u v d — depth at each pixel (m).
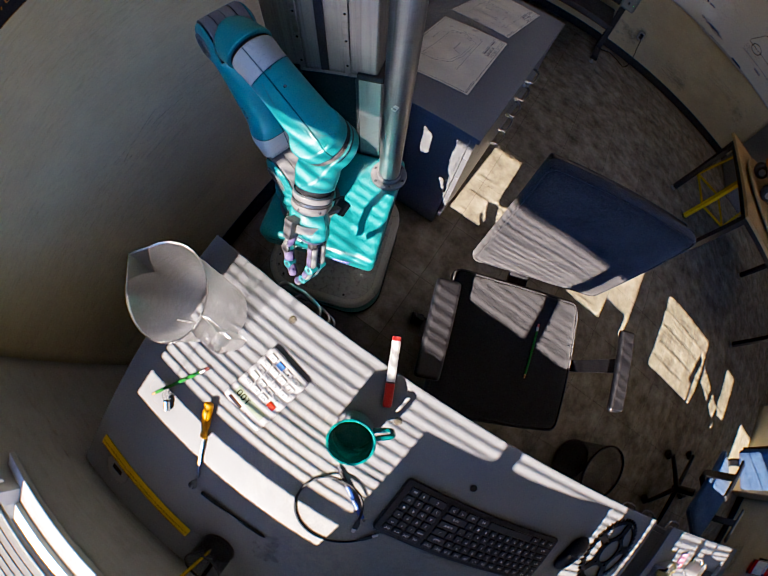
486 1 1.055
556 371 0.848
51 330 0.609
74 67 0.338
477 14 1.009
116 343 0.960
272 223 0.730
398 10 0.312
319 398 0.565
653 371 1.297
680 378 1.283
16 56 0.178
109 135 0.545
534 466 0.534
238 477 0.513
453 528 0.480
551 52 1.904
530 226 0.597
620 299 1.399
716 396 1.237
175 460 0.510
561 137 1.648
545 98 1.734
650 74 1.919
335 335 0.596
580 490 0.514
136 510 0.458
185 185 0.922
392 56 0.395
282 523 0.490
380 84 0.542
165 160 0.778
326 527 0.493
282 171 0.544
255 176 1.259
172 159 0.802
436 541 0.470
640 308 1.389
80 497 0.359
